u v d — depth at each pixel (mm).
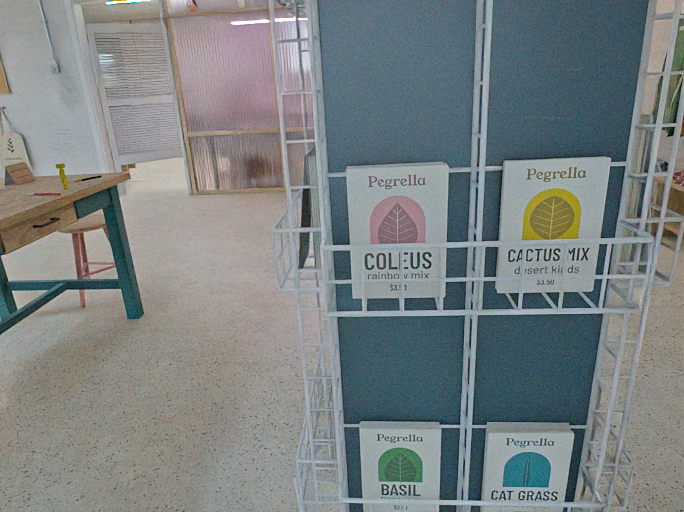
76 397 1865
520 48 368
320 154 374
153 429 1663
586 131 385
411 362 472
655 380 1764
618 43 361
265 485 1402
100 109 5229
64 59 4986
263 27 8589
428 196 392
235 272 3051
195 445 1577
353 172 391
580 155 392
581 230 399
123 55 5237
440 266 380
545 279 376
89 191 2007
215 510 1327
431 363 471
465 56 373
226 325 2371
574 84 374
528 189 390
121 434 1647
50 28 4889
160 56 5439
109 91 5245
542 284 418
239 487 1400
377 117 394
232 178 5458
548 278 375
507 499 499
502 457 480
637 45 360
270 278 2923
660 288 2491
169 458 1526
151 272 3134
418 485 507
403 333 462
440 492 527
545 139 390
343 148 405
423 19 366
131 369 2036
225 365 2027
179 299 2700
